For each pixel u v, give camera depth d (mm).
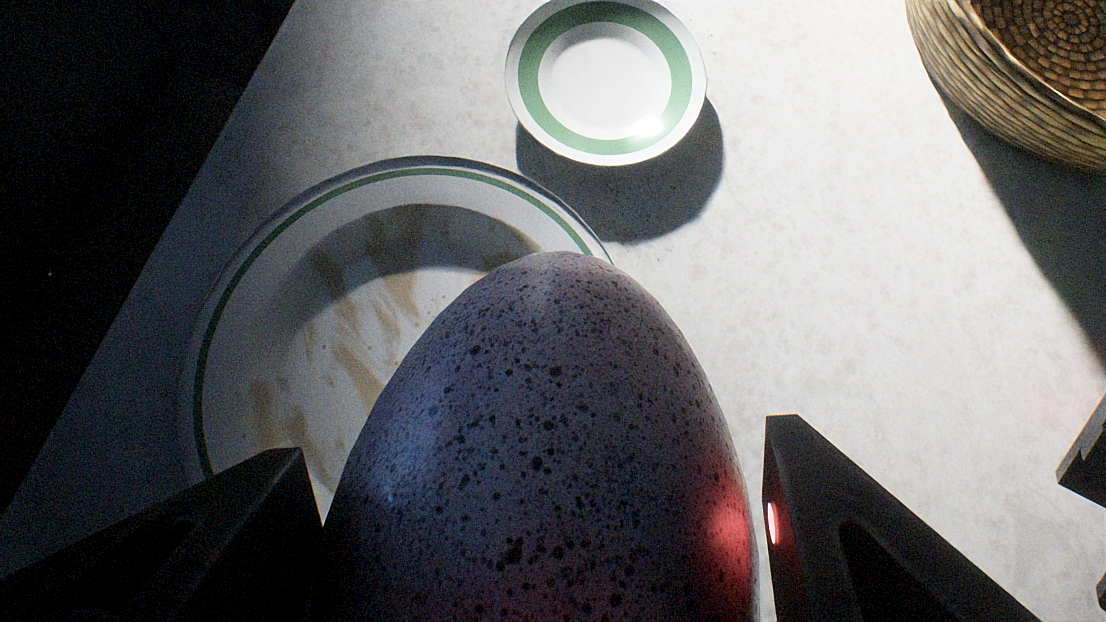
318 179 509
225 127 519
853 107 571
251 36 1098
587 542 106
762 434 471
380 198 489
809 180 543
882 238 531
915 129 568
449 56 556
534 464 110
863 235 530
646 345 124
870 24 603
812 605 98
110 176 795
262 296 458
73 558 94
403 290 480
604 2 572
